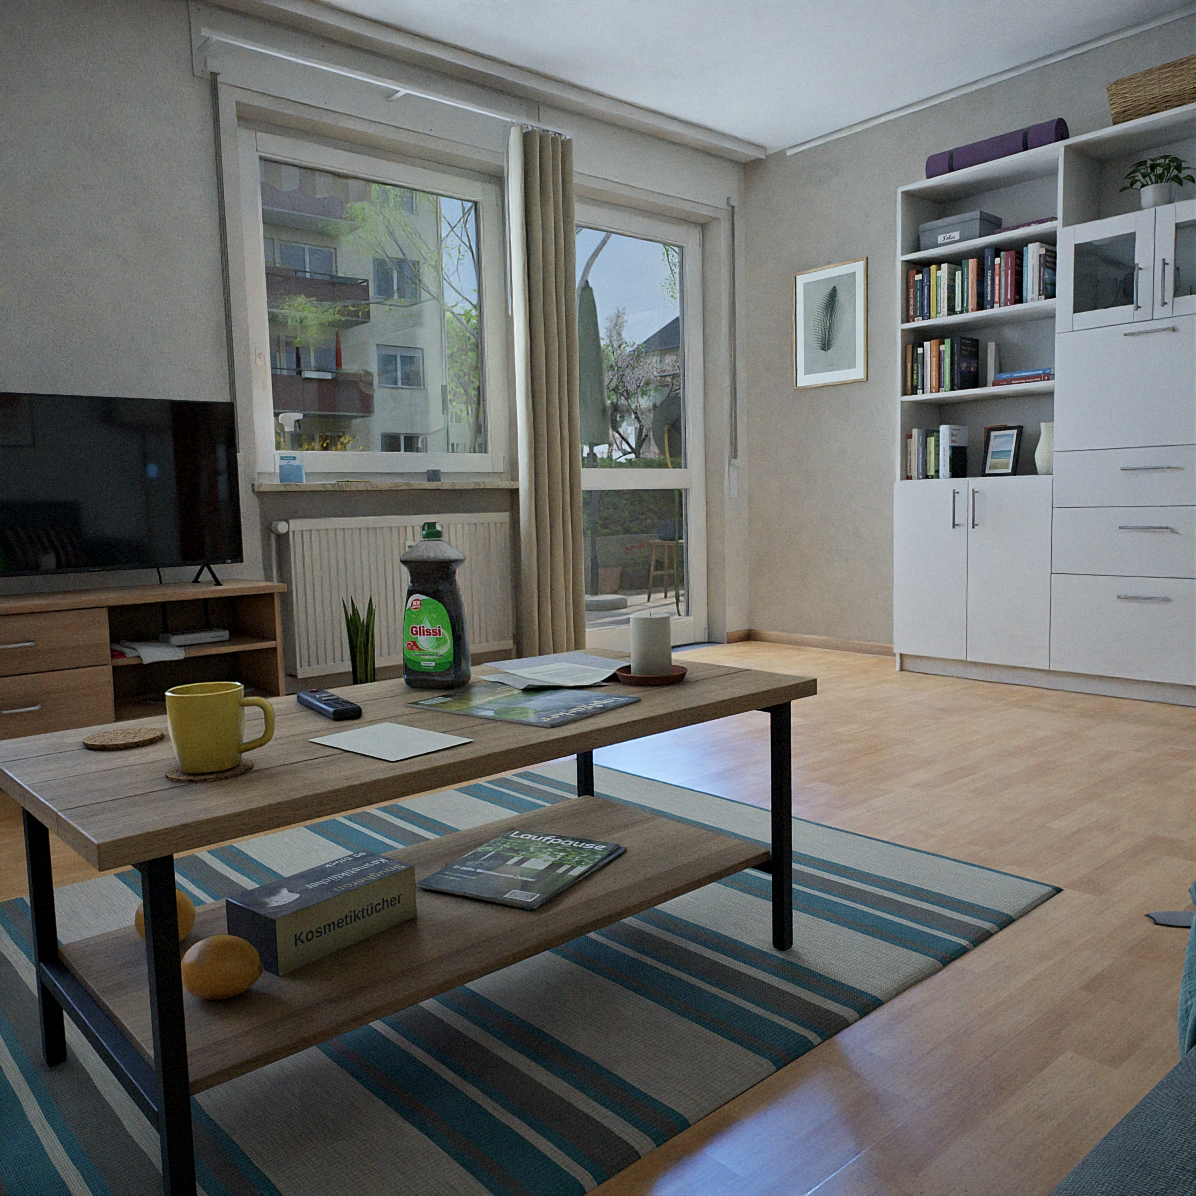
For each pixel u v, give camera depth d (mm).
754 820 2326
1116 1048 1356
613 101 4245
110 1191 1110
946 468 4053
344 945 1328
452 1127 1208
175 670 3367
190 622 3391
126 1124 1231
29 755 1251
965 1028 1416
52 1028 1363
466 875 1551
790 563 5082
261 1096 1282
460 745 1246
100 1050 1146
